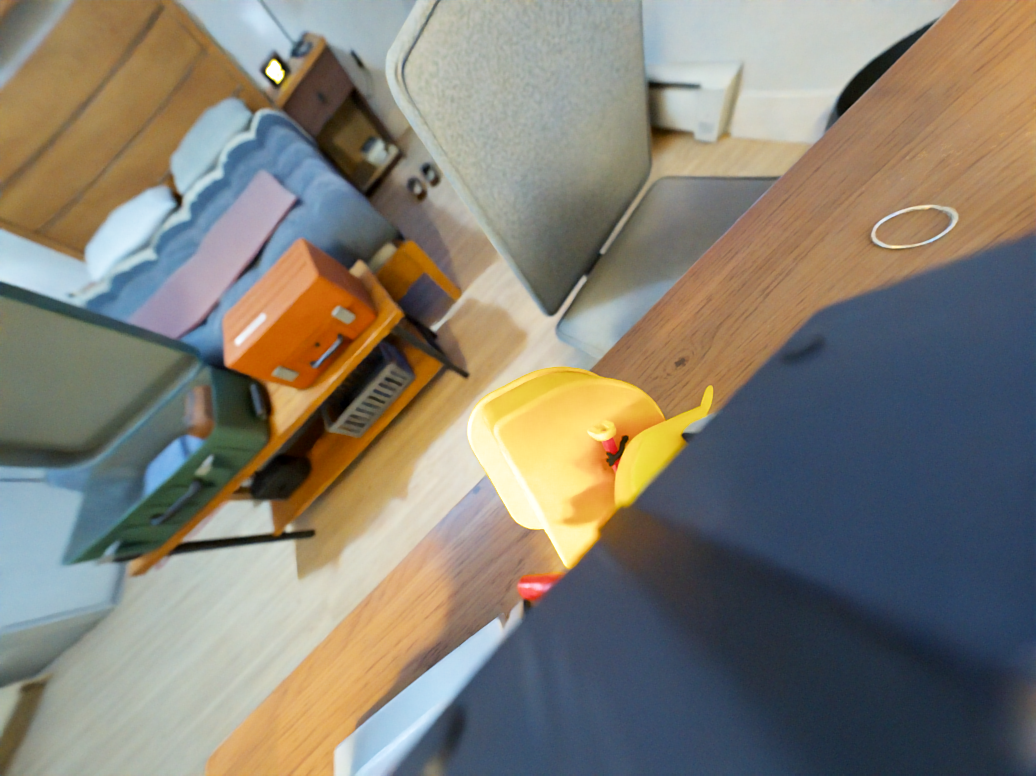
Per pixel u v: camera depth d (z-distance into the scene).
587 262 0.644
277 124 1.748
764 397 0.051
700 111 1.148
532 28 0.382
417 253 1.309
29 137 1.876
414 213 2.082
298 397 1.004
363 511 1.346
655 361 0.250
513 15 0.364
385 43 2.307
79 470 1.178
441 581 0.265
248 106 2.109
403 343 1.367
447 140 0.368
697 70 1.117
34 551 1.853
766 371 0.057
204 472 0.866
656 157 1.313
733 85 1.067
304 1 2.056
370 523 1.305
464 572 0.259
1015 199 0.197
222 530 1.737
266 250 1.159
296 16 2.065
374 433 1.244
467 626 0.242
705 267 0.260
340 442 1.315
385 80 2.398
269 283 0.919
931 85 0.237
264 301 0.882
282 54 2.103
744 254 0.249
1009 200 0.198
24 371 0.952
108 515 1.024
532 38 0.386
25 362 0.943
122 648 1.690
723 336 0.234
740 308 0.236
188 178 1.876
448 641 0.245
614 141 0.544
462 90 0.355
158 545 0.996
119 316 1.644
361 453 1.485
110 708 1.554
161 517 0.902
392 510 1.278
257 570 1.501
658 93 1.223
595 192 0.562
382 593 0.287
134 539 0.942
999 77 0.223
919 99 0.237
